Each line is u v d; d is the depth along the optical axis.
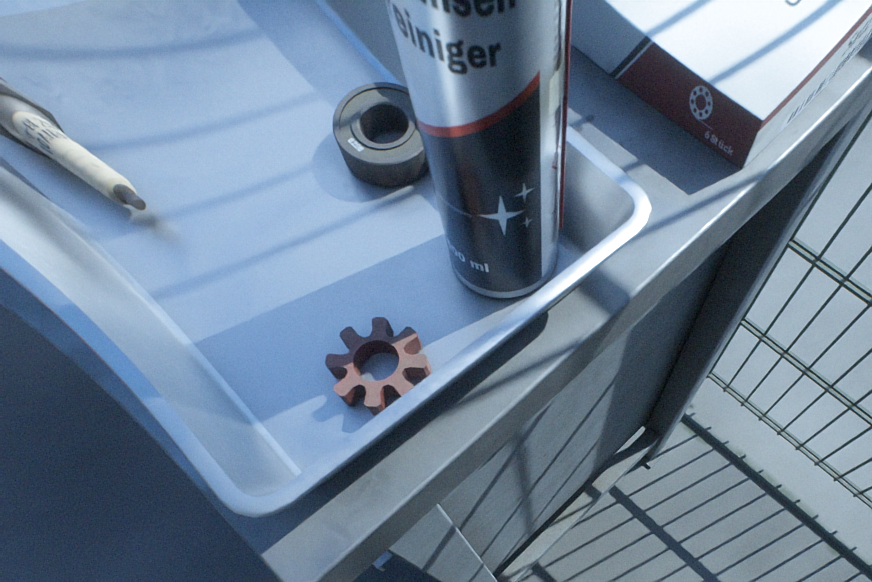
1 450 1.205
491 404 0.301
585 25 0.361
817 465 1.201
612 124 0.359
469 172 0.233
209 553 1.142
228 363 0.306
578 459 0.830
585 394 0.600
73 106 0.349
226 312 0.315
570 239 0.327
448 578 0.523
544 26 0.192
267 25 0.373
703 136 0.351
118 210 0.333
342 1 0.365
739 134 0.333
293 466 0.288
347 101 0.337
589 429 0.739
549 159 0.242
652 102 0.360
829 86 0.365
